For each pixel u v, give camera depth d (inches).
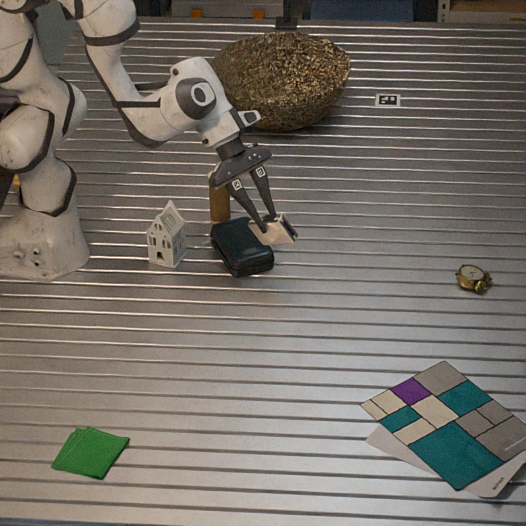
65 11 105.08
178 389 105.05
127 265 117.62
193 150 131.88
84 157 131.28
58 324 111.52
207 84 108.10
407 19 181.84
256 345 108.96
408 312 111.85
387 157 130.23
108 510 95.36
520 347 108.14
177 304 113.26
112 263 117.88
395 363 106.93
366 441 100.18
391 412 102.51
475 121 135.06
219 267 117.14
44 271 116.51
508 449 99.17
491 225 121.19
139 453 99.70
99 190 126.77
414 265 116.82
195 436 100.97
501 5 179.30
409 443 99.82
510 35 148.96
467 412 102.33
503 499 95.45
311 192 125.83
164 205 124.64
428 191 125.59
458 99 138.52
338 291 114.21
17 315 112.54
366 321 111.05
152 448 100.41
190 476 97.78
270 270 116.66
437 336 109.40
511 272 116.06
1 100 192.23
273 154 131.04
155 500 96.02
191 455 99.43
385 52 146.51
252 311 112.35
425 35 149.34
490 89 139.91
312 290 114.38
